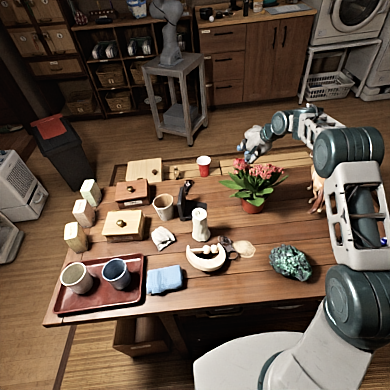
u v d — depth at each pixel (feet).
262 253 2.459
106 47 8.672
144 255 2.550
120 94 10.181
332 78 10.370
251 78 8.556
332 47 7.877
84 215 2.694
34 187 6.234
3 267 5.363
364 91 8.955
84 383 3.834
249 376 1.625
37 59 7.966
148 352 3.850
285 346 1.723
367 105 8.741
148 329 4.250
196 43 9.119
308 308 3.698
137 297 2.234
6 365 4.096
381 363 3.729
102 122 9.419
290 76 8.607
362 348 1.433
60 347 4.202
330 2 7.209
